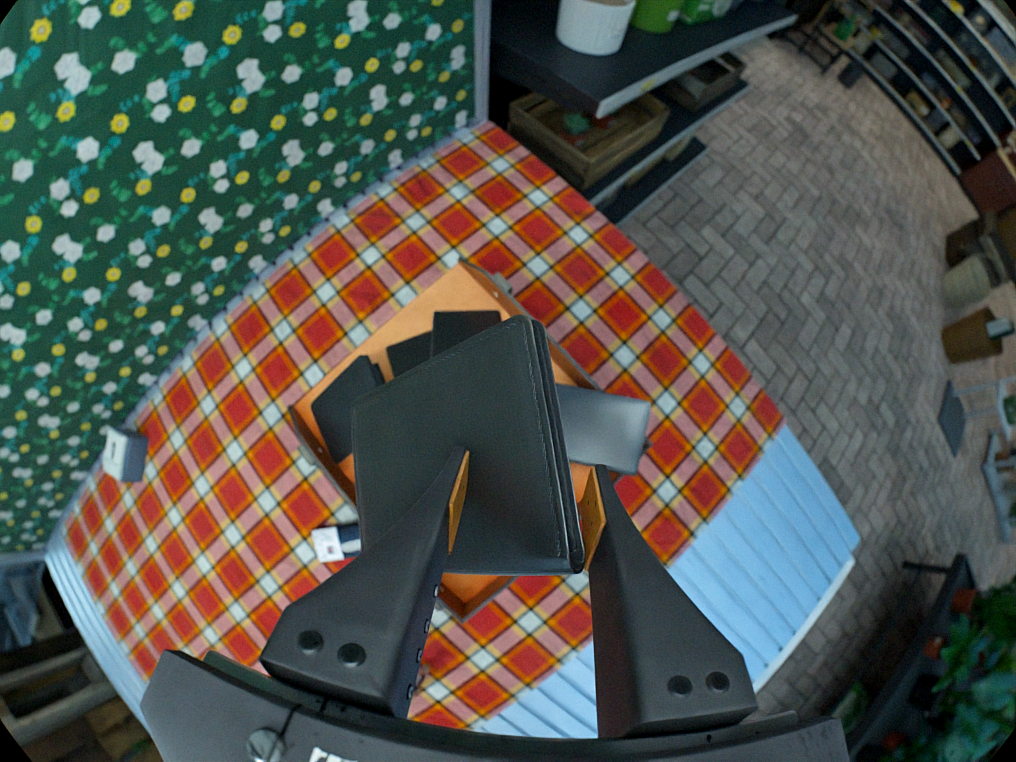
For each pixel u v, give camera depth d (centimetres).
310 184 60.8
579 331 68.9
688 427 66.5
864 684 129.6
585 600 59.5
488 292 48.2
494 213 72.9
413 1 41.9
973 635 70.5
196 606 53.5
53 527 50.8
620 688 5.8
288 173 54.9
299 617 5.6
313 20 34.9
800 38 249.4
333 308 67.3
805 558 62.4
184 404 61.6
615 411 40.4
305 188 60.6
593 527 10.4
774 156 196.0
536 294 69.9
